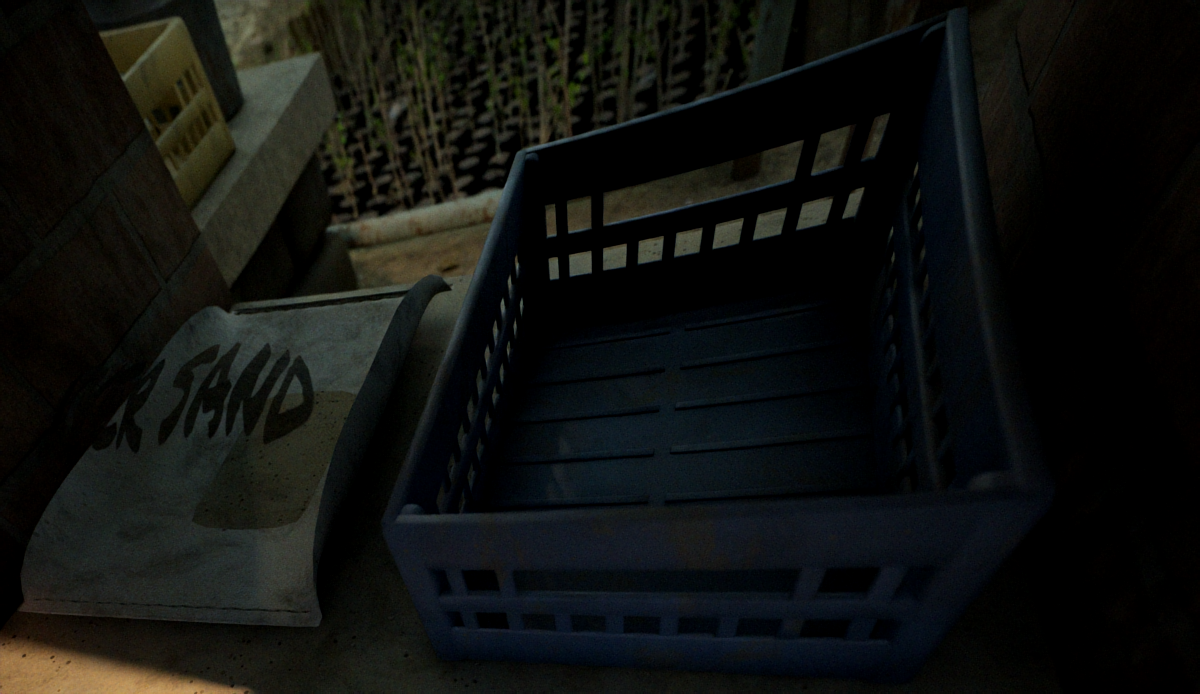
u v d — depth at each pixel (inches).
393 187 71.78
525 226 21.72
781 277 22.11
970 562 10.74
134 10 43.03
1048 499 9.75
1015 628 14.03
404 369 25.72
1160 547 11.60
